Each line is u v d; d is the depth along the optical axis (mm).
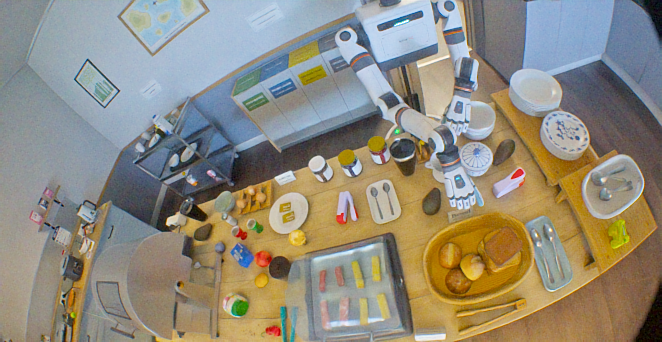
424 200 734
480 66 1996
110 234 1727
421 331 550
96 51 1596
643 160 750
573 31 1114
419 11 775
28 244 1168
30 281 1050
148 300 625
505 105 773
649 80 686
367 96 2023
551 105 607
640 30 593
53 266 1356
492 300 521
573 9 972
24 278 999
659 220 509
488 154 700
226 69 2023
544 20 1111
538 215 574
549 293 437
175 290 752
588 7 910
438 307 586
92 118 2170
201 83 2098
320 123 2227
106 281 636
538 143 634
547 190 594
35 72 1482
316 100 2025
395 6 787
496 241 540
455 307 563
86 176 2053
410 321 575
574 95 1341
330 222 915
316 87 1924
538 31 1189
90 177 2103
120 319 627
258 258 874
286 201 1054
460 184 615
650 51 565
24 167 1309
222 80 2095
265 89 1898
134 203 2618
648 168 699
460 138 863
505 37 1506
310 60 1732
